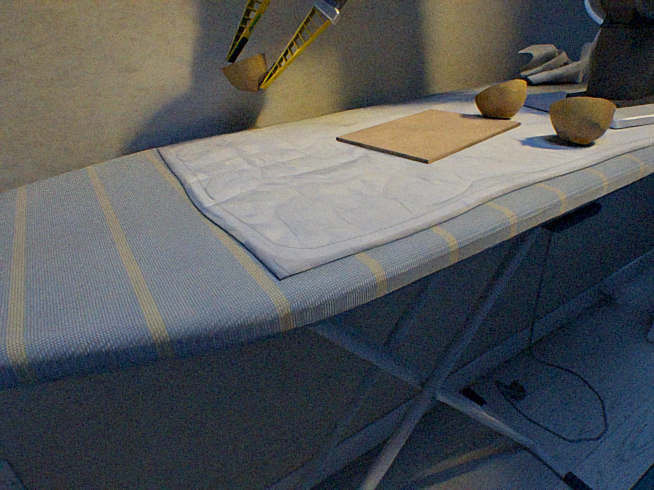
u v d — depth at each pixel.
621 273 1.579
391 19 0.628
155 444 0.704
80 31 0.435
